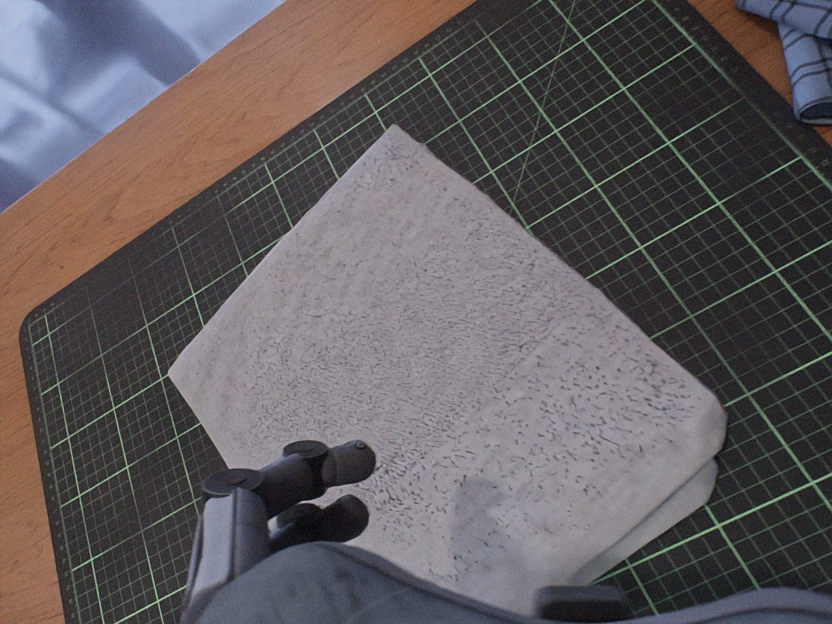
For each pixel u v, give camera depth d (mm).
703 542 265
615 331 278
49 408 435
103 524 389
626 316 279
